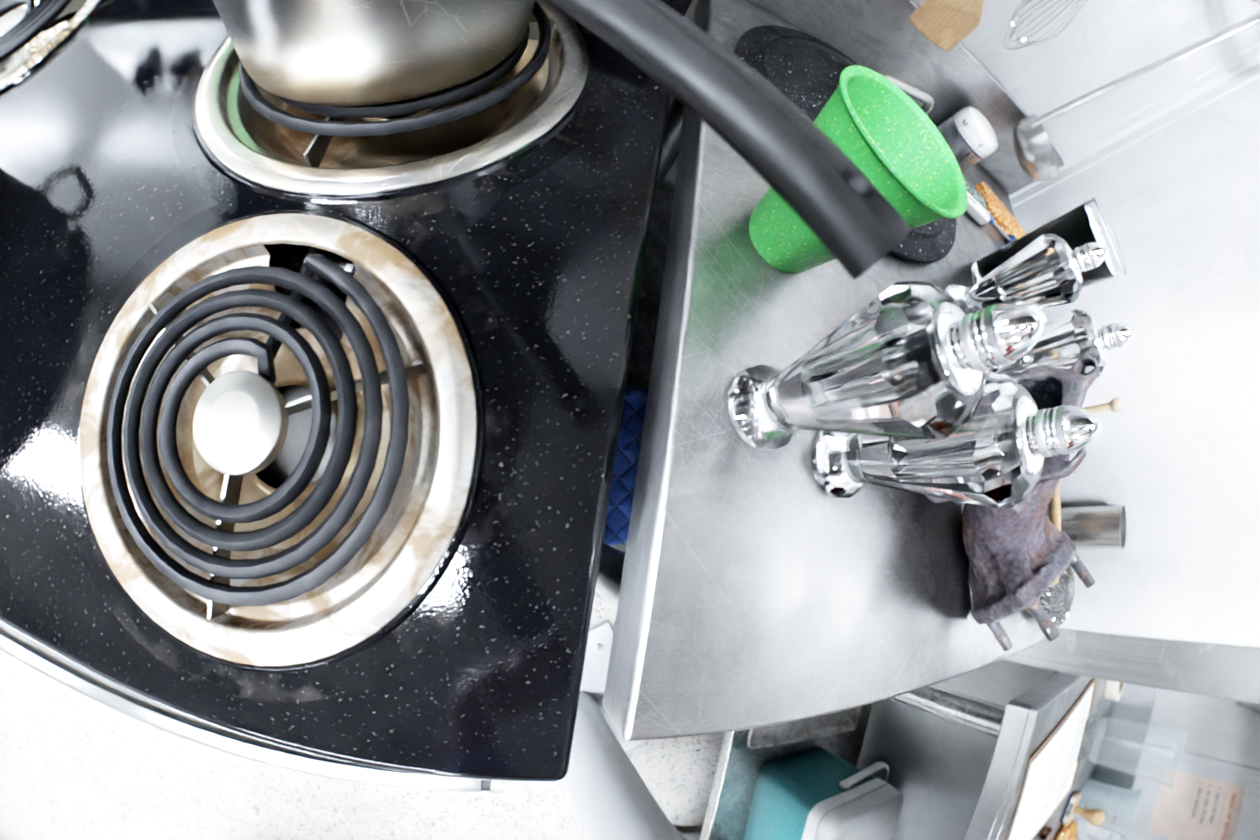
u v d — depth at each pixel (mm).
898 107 162
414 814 771
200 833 522
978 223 362
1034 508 192
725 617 189
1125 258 293
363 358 144
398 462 144
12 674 381
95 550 100
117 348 114
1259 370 145
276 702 120
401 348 174
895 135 174
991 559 219
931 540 246
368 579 150
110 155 118
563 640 164
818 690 199
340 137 206
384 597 141
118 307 119
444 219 179
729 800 810
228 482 126
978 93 321
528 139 197
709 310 215
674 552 187
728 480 202
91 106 111
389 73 142
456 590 155
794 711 192
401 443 145
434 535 152
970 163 359
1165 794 244
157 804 494
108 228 117
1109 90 201
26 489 86
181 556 107
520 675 156
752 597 195
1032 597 182
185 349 120
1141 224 267
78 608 90
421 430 170
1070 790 339
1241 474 157
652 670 173
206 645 111
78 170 109
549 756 152
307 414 202
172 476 111
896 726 926
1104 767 373
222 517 117
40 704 406
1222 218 170
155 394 113
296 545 126
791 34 295
